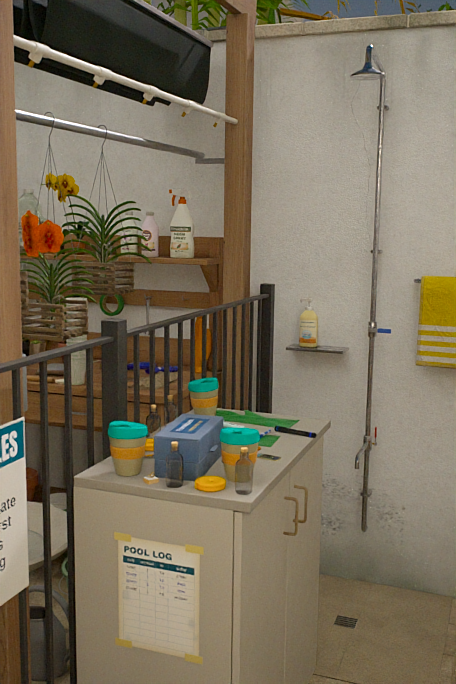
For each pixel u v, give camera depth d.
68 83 3.436
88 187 3.474
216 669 1.734
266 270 3.235
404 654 2.723
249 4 2.985
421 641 2.809
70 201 3.324
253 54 2.996
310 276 3.172
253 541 1.751
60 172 3.513
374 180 3.028
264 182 3.185
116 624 1.813
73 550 1.866
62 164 3.504
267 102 3.133
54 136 3.498
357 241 3.085
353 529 3.261
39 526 2.263
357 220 3.073
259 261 3.240
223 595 1.701
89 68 1.950
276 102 3.120
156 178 3.351
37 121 2.040
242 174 3.001
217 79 3.193
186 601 1.736
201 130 3.249
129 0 2.460
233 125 2.986
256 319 3.281
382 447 3.167
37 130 3.524
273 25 3.063
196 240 3.293
